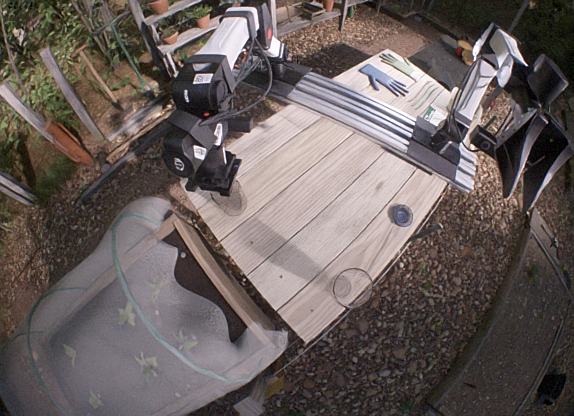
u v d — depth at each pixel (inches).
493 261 48.37
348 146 28.43
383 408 33.70
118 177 60.05
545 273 40.40
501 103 77.73
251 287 48.02
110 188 58.81
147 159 63.12
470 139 12.53
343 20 86.46
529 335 32.93
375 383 37.50
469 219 53.91
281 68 29.88
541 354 28.08
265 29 16.36
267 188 25.98
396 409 32.98
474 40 97.15
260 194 25.66
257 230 23.91
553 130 6.23
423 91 33.69
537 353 29.04
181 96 11.72
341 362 40.31
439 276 48.17
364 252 22.80
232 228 23.97
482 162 62.96
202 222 54.14
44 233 50.38
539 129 6.53
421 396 33.84
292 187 26.03
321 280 21.66
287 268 22.23
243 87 74.40
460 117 20.22
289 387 37.59
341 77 34.25
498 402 25.22
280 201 25.31
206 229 53.65
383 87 33.54
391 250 22.80
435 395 31.89
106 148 65.52
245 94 72.68
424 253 50.79
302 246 23.20
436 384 34.97
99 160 58.26
